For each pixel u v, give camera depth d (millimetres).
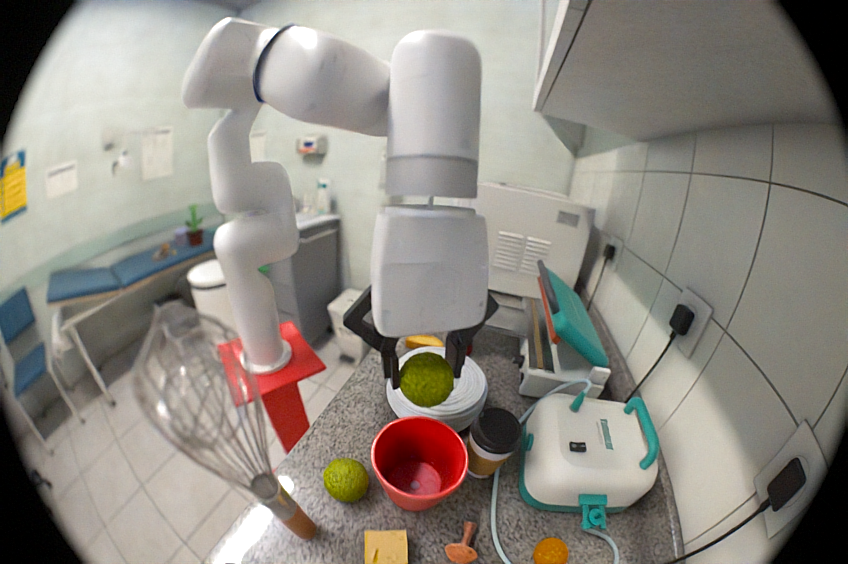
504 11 936
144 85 845
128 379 964
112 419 659
